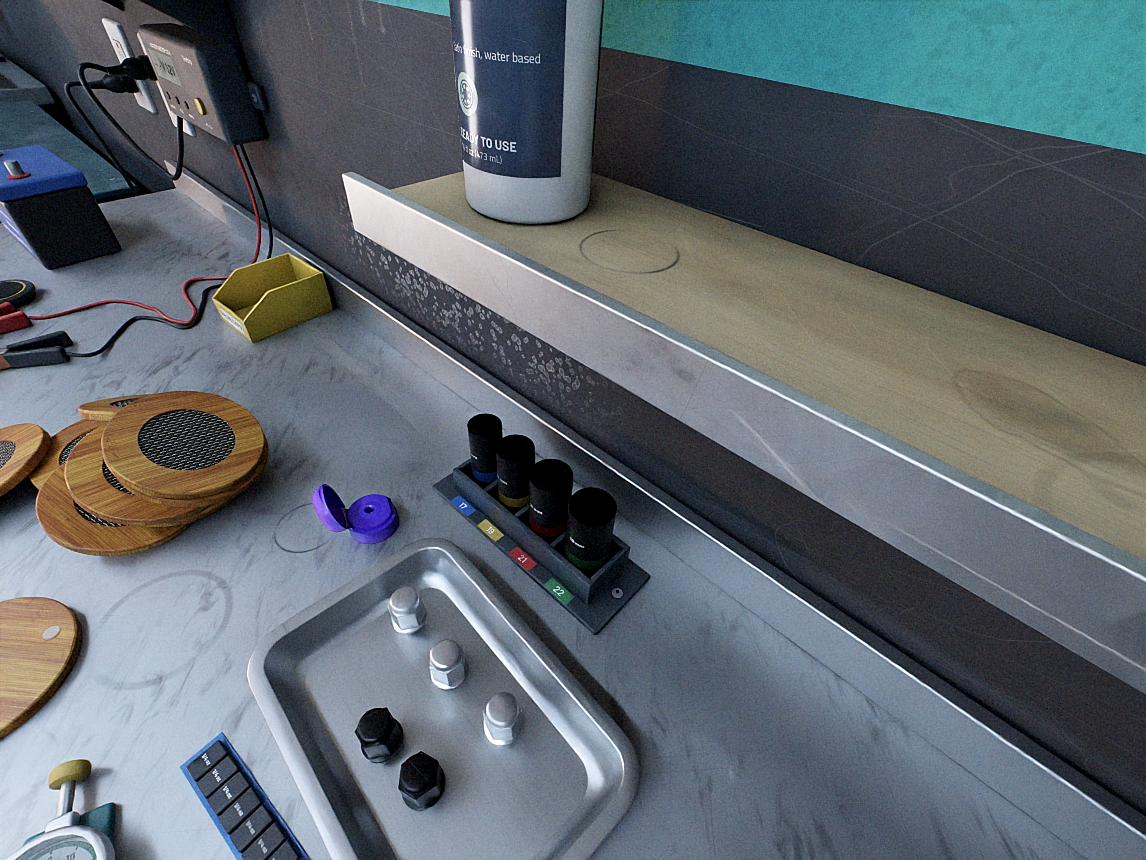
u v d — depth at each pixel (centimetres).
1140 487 14.2
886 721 33.2
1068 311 19.6
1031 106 17.8
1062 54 16.8
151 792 28.6
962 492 12.3
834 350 18.4
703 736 32.0
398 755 30.2
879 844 28.6
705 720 32.7
